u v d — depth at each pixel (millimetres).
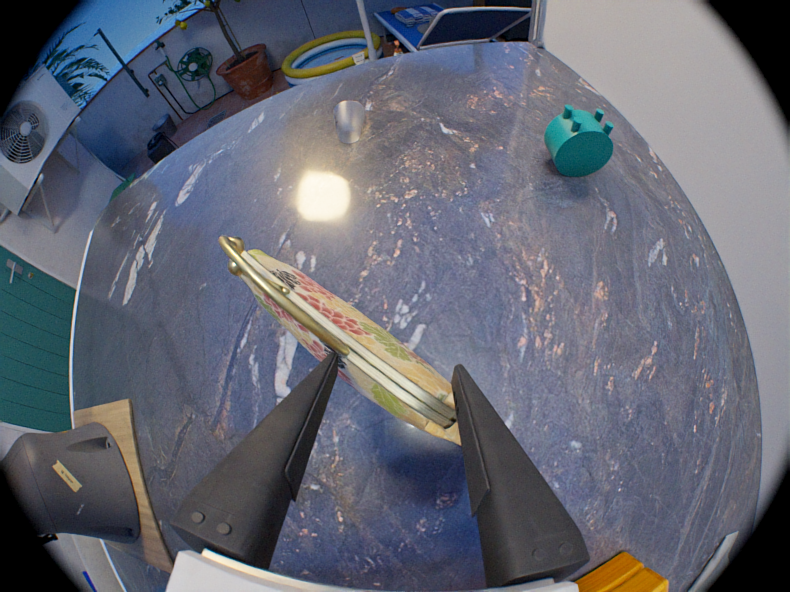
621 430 235
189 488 276
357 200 376
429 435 271
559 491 228
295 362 316
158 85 1722
